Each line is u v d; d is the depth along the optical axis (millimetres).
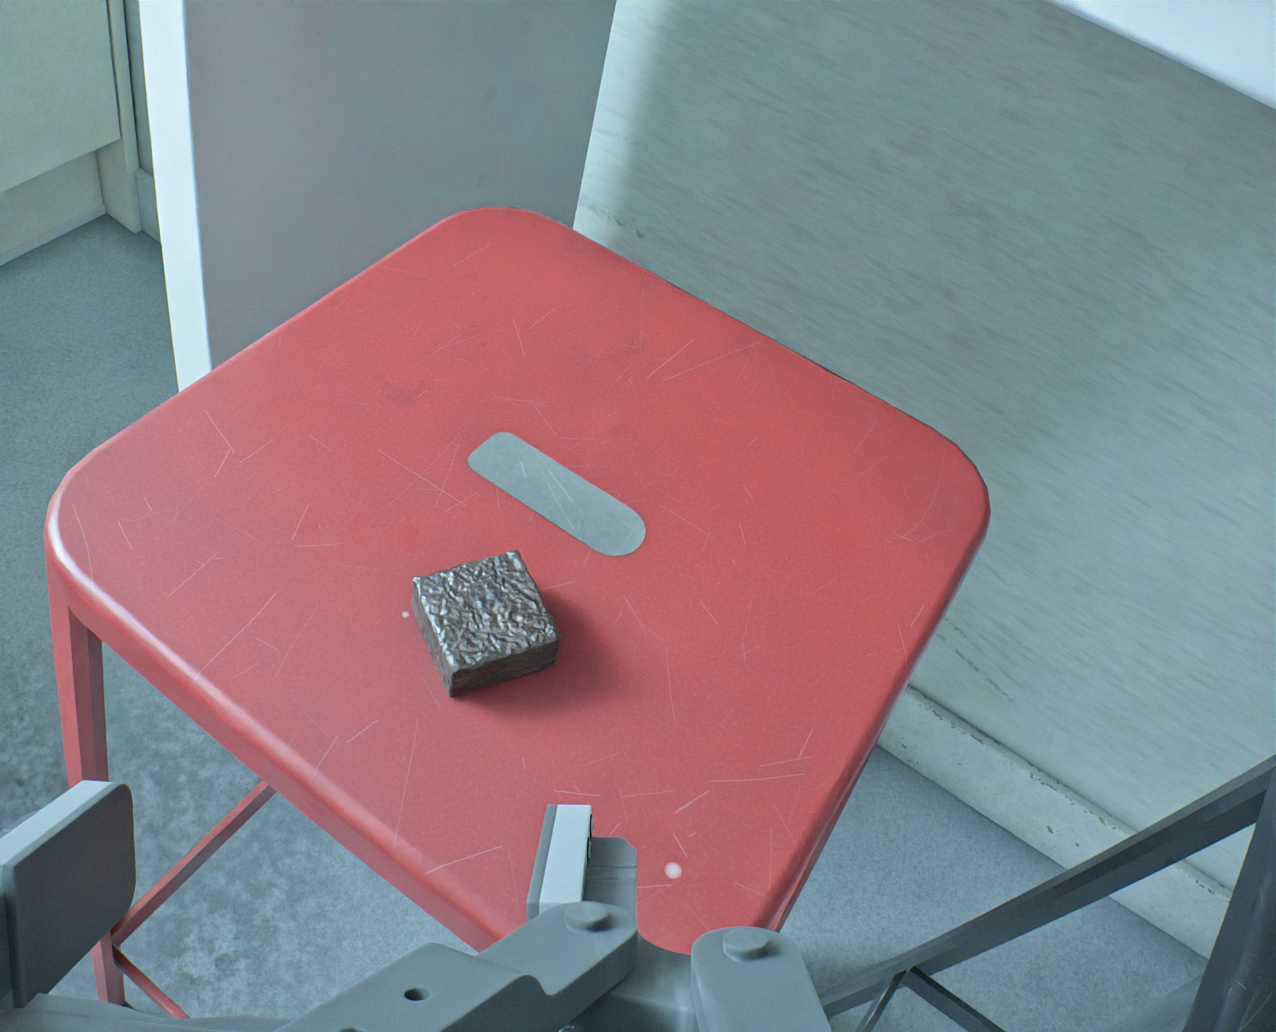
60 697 438
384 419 418
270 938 848
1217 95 624
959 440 856
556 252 509
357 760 318
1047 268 744
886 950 918
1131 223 693
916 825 1012
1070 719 922
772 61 795
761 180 851
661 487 416
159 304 1359
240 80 540
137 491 375
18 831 148
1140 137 664
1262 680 789
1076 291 739
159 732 961
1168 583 801
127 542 359
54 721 948
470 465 408
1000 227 751
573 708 343
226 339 635
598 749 334
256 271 627
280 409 413
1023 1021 884
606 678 352
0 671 972
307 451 401
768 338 490
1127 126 666
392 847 302
